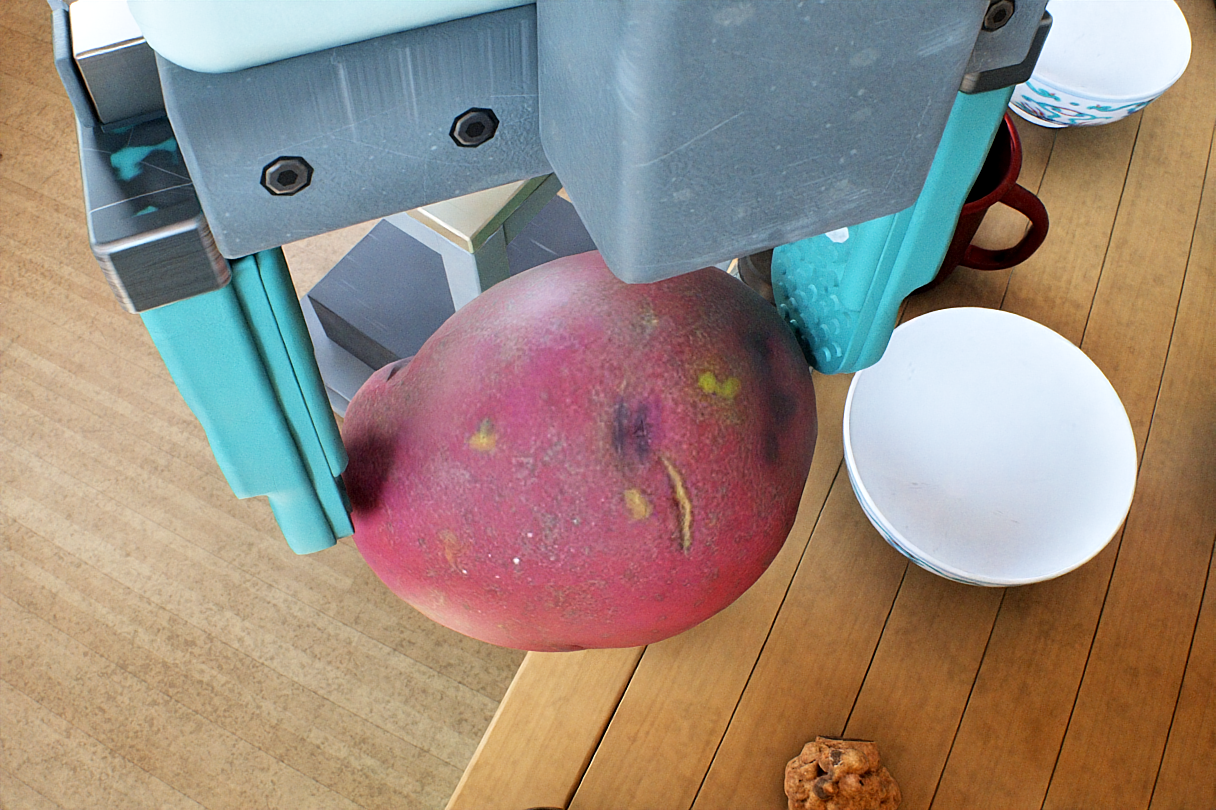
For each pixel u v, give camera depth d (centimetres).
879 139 8.5
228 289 11.1
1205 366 48.1
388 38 8.6
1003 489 43.9
